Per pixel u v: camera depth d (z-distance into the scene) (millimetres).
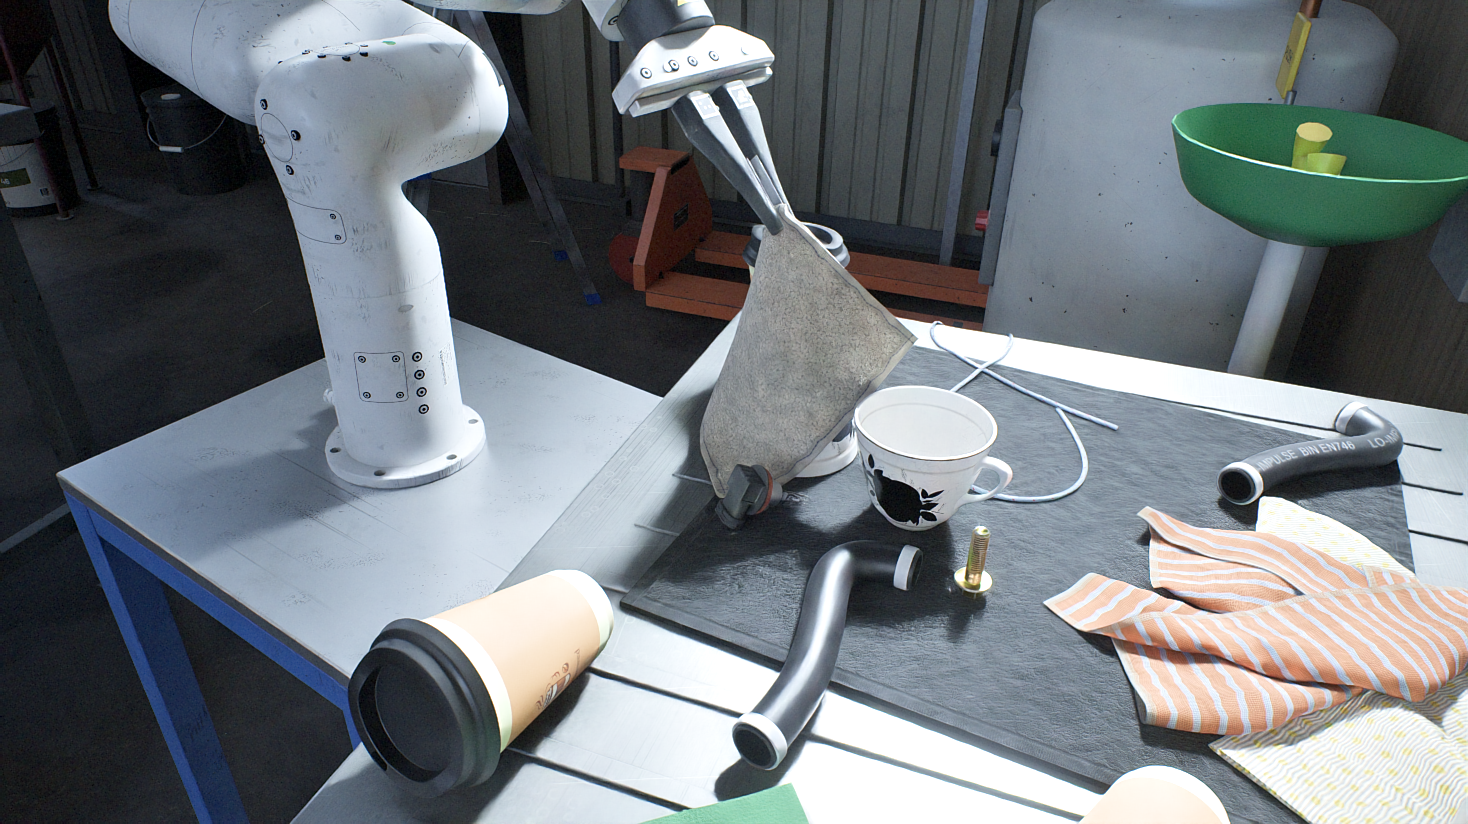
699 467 676
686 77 580
